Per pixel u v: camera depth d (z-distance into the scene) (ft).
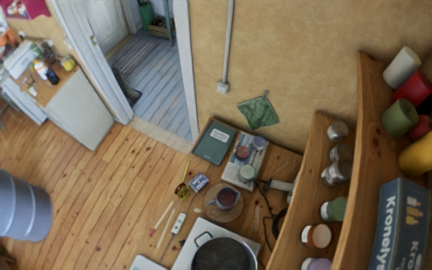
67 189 5.382
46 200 4.895
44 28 3.566
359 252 0.695
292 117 2.705
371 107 1.113
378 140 0.992
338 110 2.201
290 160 3.196
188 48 2.422
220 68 2.544
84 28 3.477
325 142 2.087
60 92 4.051
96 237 4.797
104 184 5.610
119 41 8.884
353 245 0.714
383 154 0.948
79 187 5.468
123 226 5.061
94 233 4.846
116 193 5.515
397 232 0.594
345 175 1.588
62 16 2.856
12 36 4.276
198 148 3.172
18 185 3.794
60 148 6.051
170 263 2.355
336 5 1.297
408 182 0.707
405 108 0.931
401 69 1.089
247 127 3.433
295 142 3.160
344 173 1.598
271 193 2.919
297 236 1.602
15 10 2.727
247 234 2.612
